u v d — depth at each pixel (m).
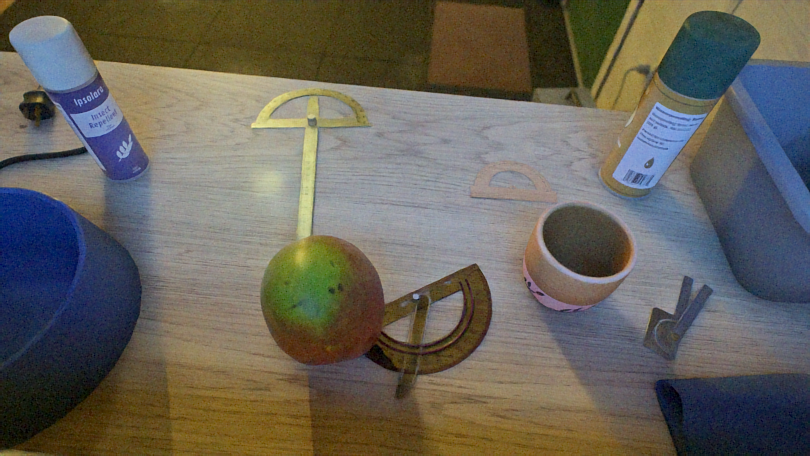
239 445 0.374
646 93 0.466
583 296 0.399
